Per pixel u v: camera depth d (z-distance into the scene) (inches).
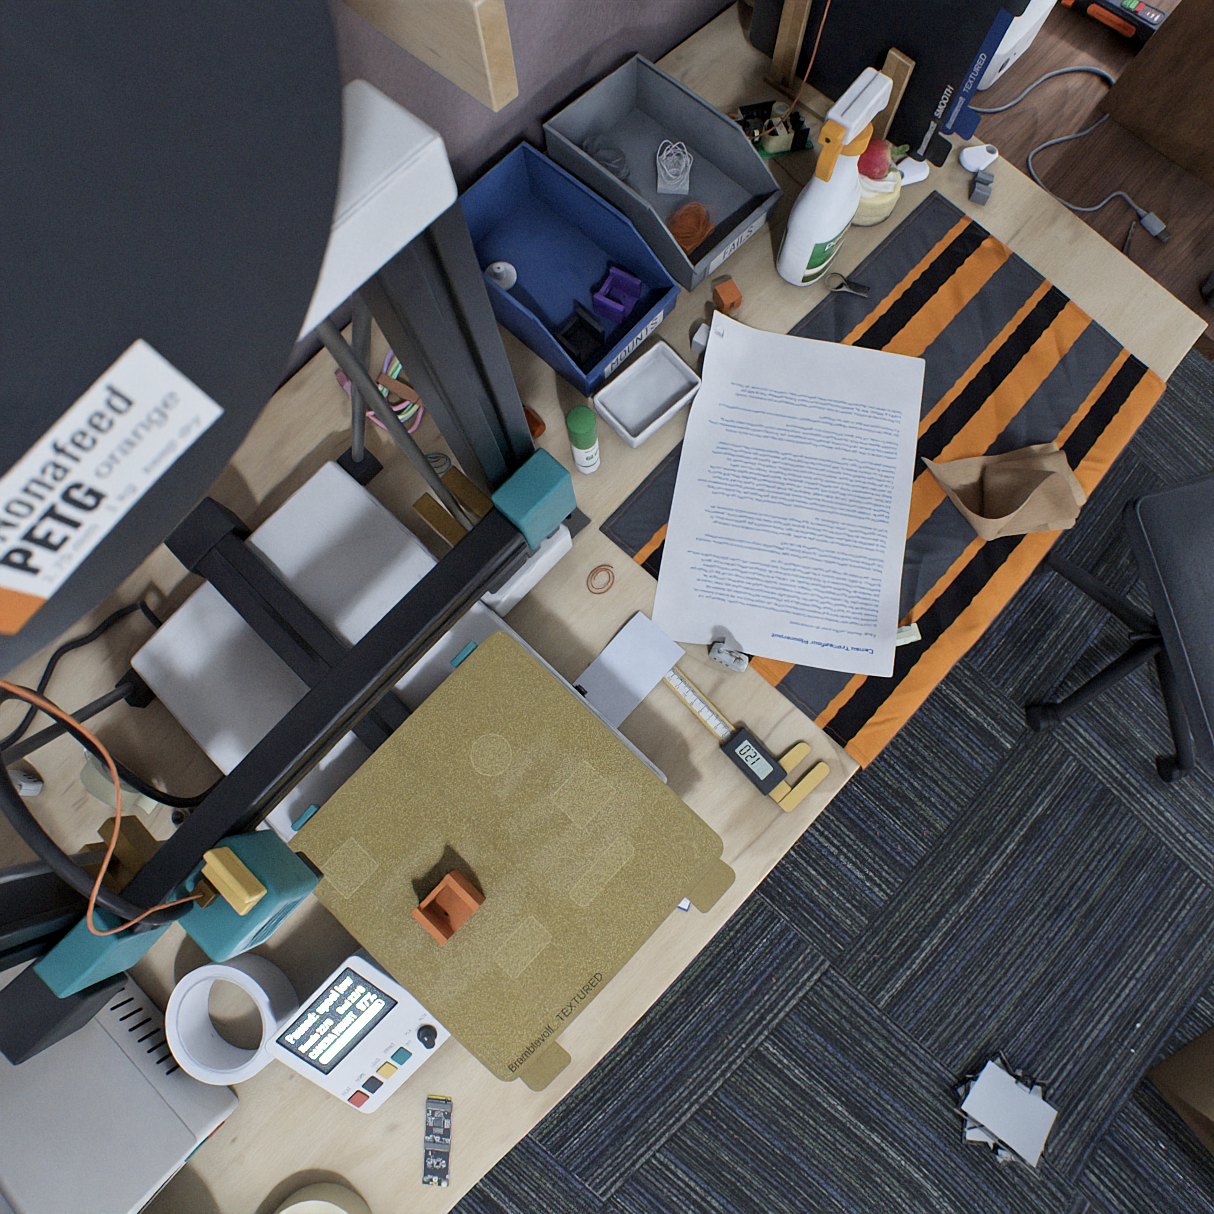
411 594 18.71
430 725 23.26
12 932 14.93
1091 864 56.25
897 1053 53.81
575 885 22.39
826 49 29.45
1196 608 41.36
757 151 31.27
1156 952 54.91
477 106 27.44
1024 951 55.10
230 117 4.71
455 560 18.87
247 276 5.87
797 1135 52.72
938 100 27.65
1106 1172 52.23
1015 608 59.97
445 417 15.70
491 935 22.13
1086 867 56.21
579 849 22.58
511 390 15.78
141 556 7.22
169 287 5.32
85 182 4.31
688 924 25.95
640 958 25.74
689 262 28.75
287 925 25.90
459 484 19.44
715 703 27.33
